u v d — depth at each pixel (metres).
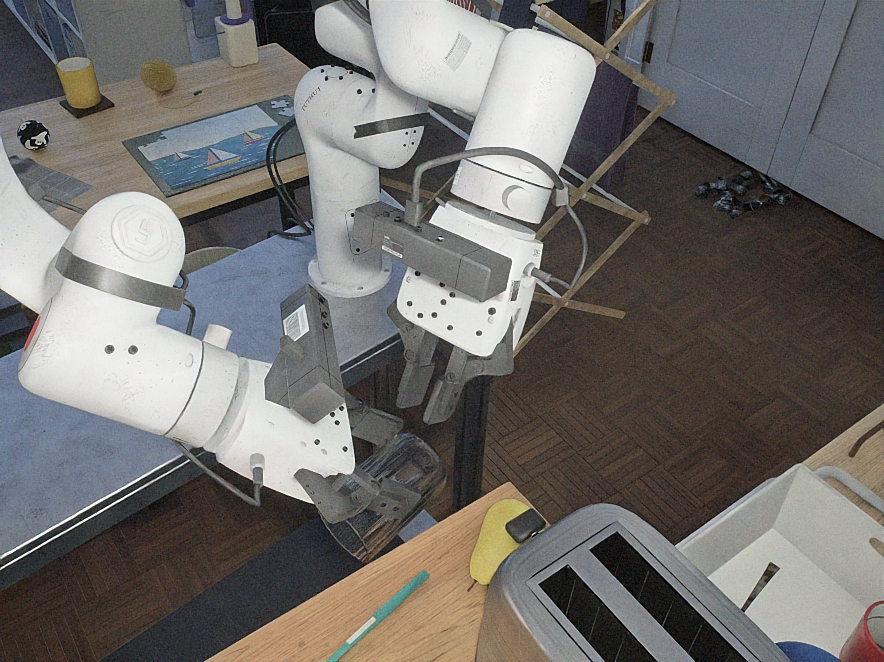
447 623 0.834
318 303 0.630
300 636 0.820
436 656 0.808
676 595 0.658
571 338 2.472
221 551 1.911
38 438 0.977
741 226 2.921
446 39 0.604
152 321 0.568
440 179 3.112
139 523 1.963
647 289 2.650
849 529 1.033
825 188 2.967
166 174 1.726
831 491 1.035
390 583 0.866
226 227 2.858
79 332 0.529
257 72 2.104
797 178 3.048
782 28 2.877
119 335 0.544
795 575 1.086
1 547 0.867
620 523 0.702
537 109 0.588
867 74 2.691
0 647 1.731
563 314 2.552
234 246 2.778
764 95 3.040
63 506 0.907
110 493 0.921
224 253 2.469
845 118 2.813
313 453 0.603
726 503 2.038
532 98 0.587
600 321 2.531
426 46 0.603
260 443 0.587
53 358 0.522
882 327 2.535
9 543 0.871
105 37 3.071
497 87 0.600
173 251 0.575
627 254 2.787
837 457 1.342
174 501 2.011
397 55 0.618
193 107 1.959
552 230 2.881
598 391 2.312
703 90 3.247
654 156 3.267
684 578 0.664
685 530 1.977
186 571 1.871
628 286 2.661
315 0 0.956
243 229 2.851
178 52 3.268
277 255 1.248
